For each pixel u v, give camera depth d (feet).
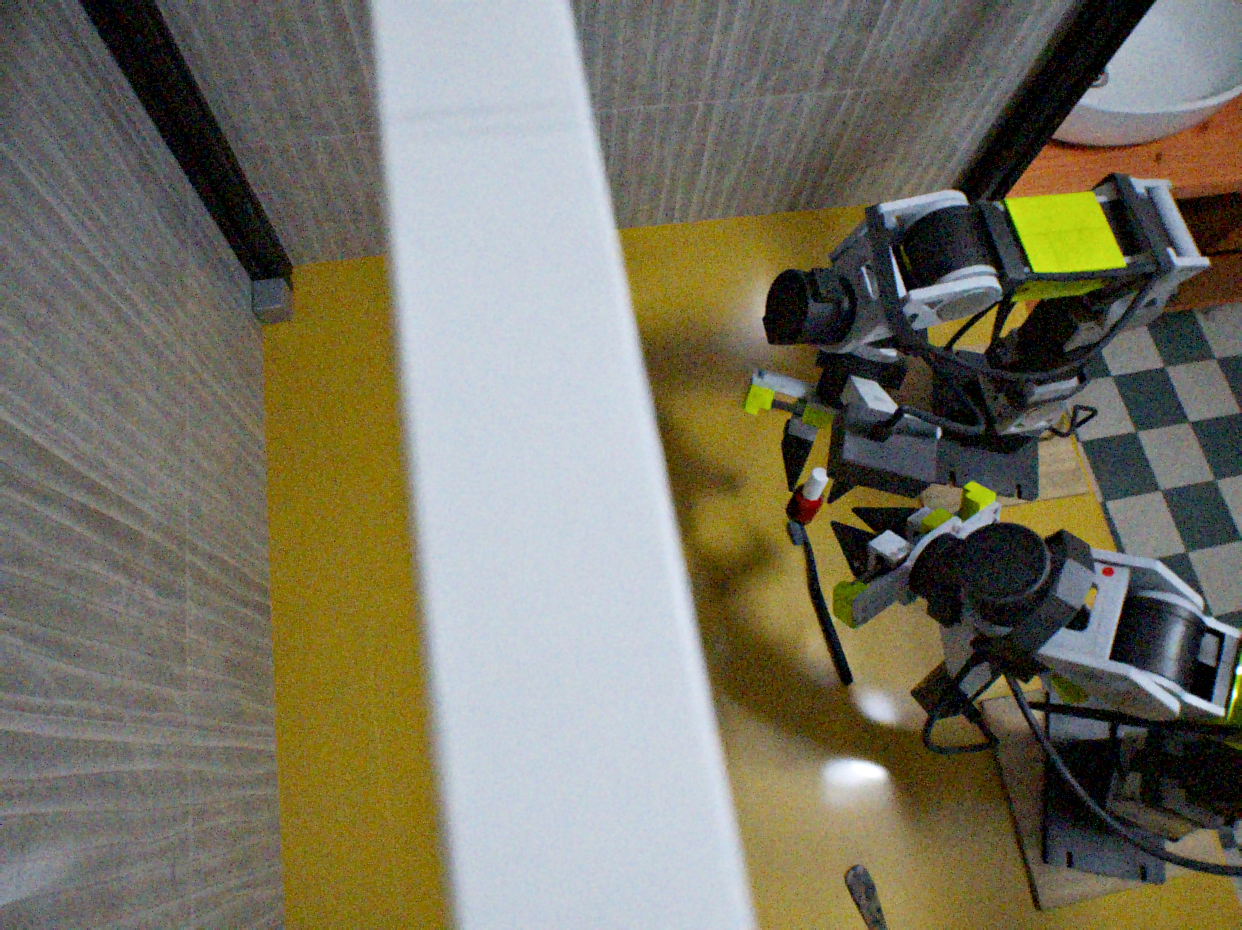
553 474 0.383
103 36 2.085
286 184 2.901
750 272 3.461
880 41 2.734
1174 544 6.136
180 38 2.277
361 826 2.653
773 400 2.363
